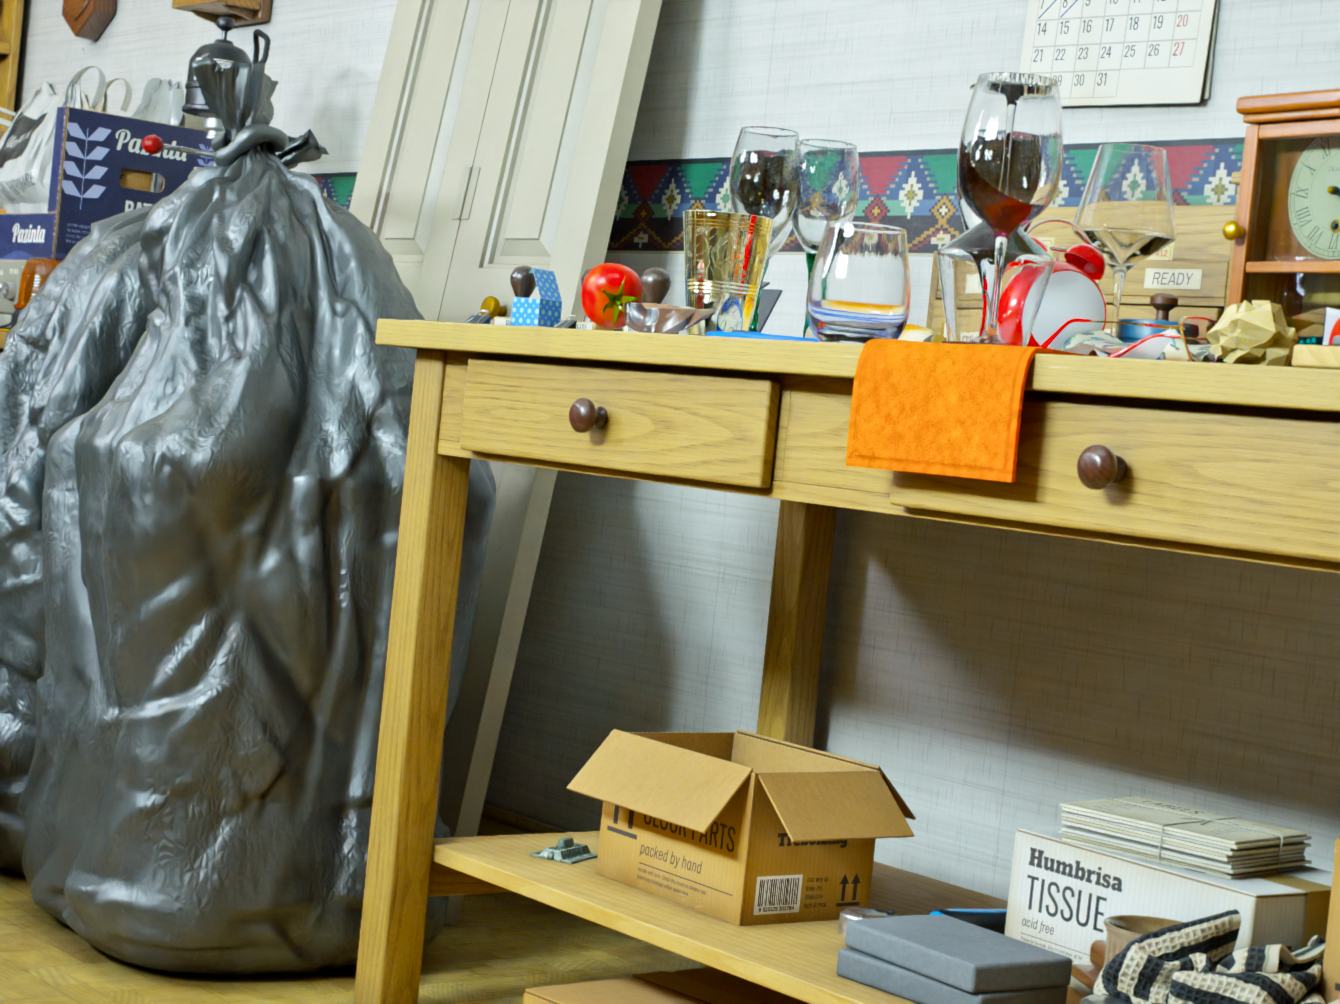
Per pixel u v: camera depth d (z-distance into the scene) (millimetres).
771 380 2025
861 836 2243
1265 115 2039
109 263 2983
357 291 2676
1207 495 1652
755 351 2009
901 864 2746
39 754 2746
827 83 2926
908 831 2285
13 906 2819
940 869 2697
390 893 2459
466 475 2473
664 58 3183
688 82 3140
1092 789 2530
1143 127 2529
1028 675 2611
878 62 2856
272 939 2555
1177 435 1676
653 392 2145
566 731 3265
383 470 2626
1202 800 2416
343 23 3849
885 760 2777
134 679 2556
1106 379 1706
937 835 2704
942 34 2774
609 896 2316
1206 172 2459
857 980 2049
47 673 2766
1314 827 2309
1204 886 2062
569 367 2248
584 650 3244
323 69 3890
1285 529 1600
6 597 2905
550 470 2995
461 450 2411
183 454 2488
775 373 2039
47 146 4007
